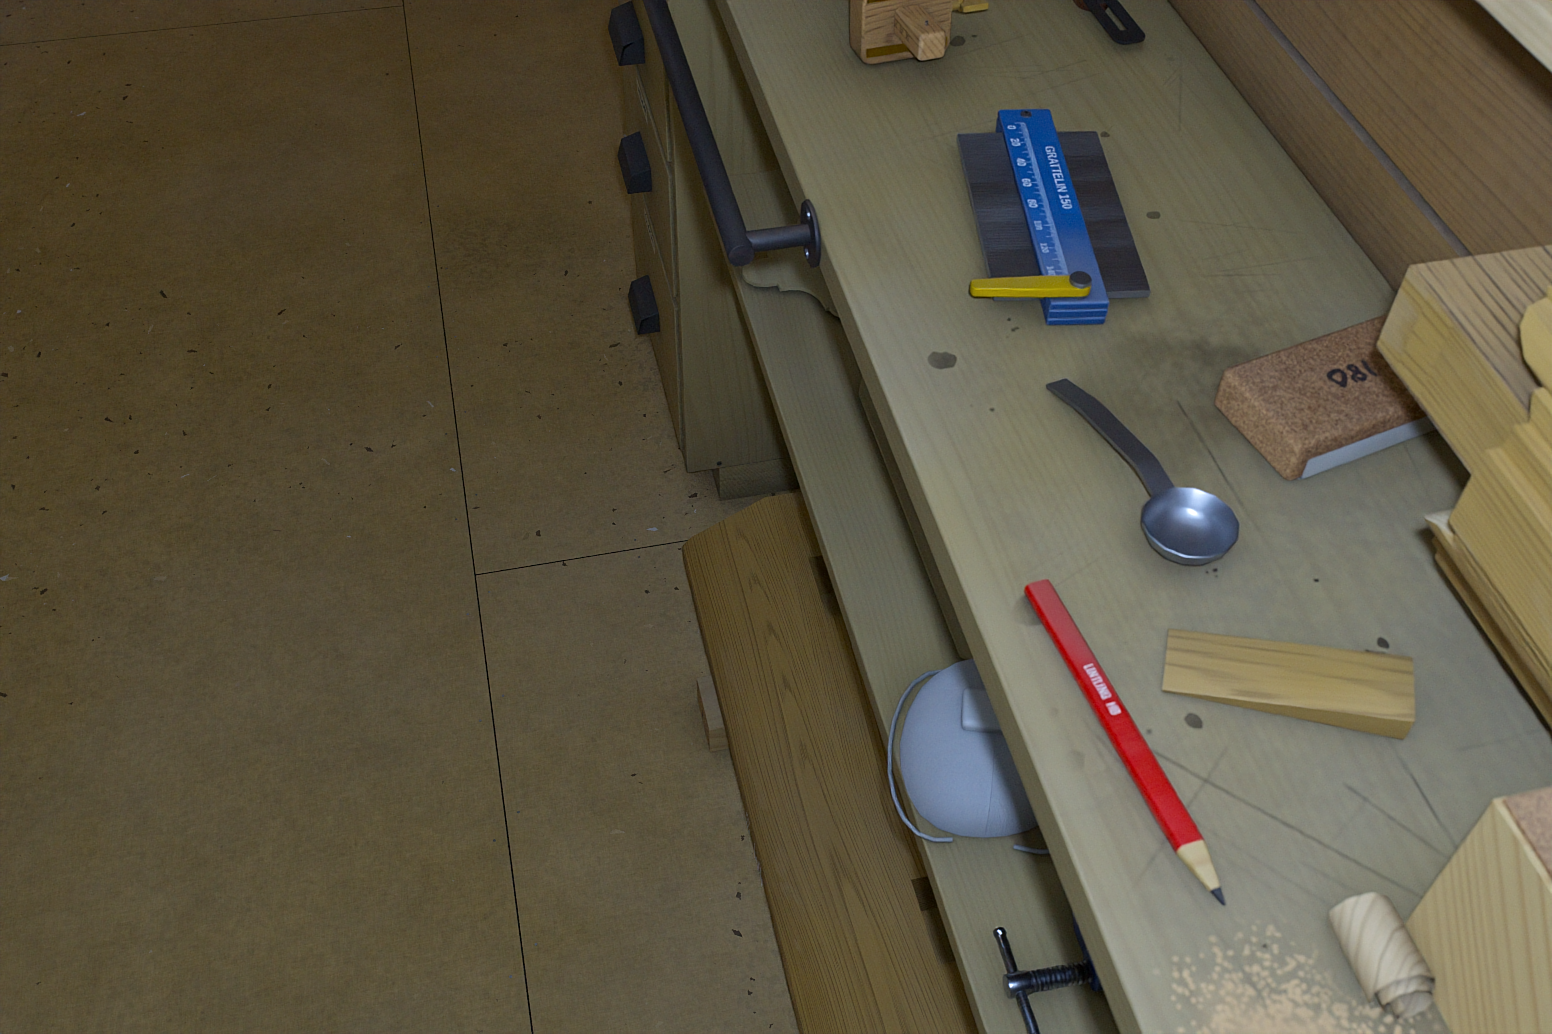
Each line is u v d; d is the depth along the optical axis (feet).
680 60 3.194
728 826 5.127
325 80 8.151
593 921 4.883
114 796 5.158
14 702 5.408
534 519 6.048
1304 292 2.691
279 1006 4.671
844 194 2.860
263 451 6.272
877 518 3.802
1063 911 3.084
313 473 6.194
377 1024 4.639
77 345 6.688
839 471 3.909
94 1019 4.632
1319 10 2.803
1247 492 2.358
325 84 8.125
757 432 5.887
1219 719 2.069
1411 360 1.888
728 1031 4.646
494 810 5.151
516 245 7.226
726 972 4.775
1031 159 2.857
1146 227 2.810
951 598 2.291
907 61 3.179
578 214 7.399
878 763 4.696
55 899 4.897
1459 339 1.787
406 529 5.999
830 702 4.847
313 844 5.050
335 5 8.676
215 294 6.940
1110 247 2.716
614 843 5.075
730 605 5.253
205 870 4.978
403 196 7.469
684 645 5.639
